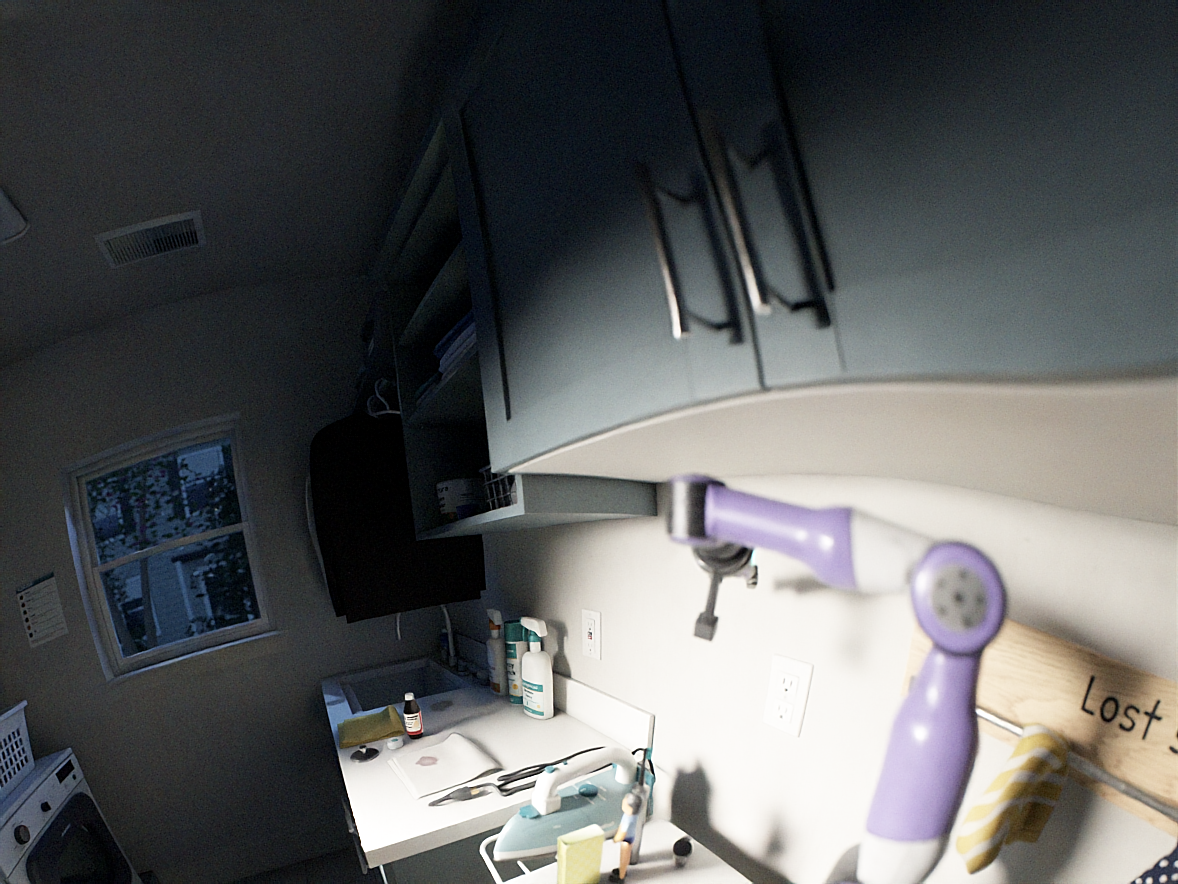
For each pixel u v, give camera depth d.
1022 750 0.186
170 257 0.545
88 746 1.438
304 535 1.498
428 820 0.751
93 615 1.304
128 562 1.308
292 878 1.965
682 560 0.635
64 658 1.261
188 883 1.871
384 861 0.711
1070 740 0.146
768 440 0.276
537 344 0.339
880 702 0.389
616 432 0.320
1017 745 0.192
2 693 1.158
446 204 0.394
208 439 1.245
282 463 1.338
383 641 1.815
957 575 0.116
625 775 0.701
